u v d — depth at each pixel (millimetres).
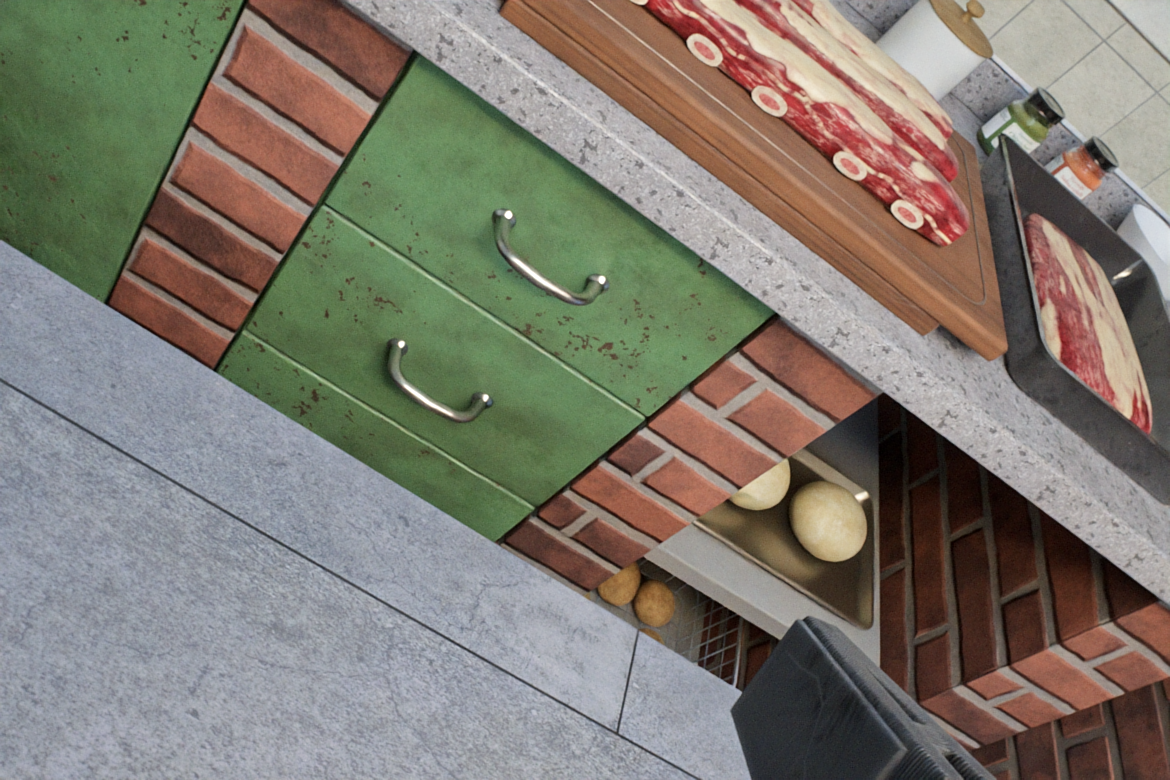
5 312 562
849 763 83
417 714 579
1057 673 1103
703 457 983
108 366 582
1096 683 1102
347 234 886
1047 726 1291
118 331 597
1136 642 1041
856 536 1298
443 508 1124
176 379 603
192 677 517
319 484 622
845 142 806
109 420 565
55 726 468
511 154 798
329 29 752
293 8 746
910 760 79
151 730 492
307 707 544
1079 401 891
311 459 628
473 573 653
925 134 881
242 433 610
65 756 464
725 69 792
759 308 851
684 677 709
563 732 628
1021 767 1289
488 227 851
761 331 867
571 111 726
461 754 581
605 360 926
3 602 483
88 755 470
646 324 888
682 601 1702
